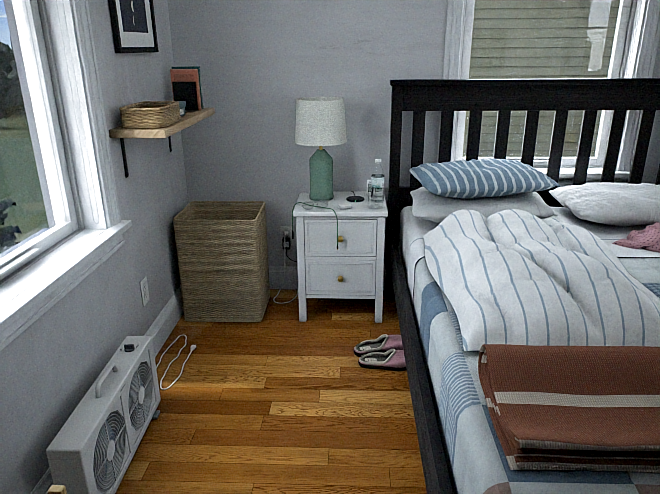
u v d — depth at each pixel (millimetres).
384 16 2534
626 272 1578
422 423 1505
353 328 2617
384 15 2532
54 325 1602
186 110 2498
